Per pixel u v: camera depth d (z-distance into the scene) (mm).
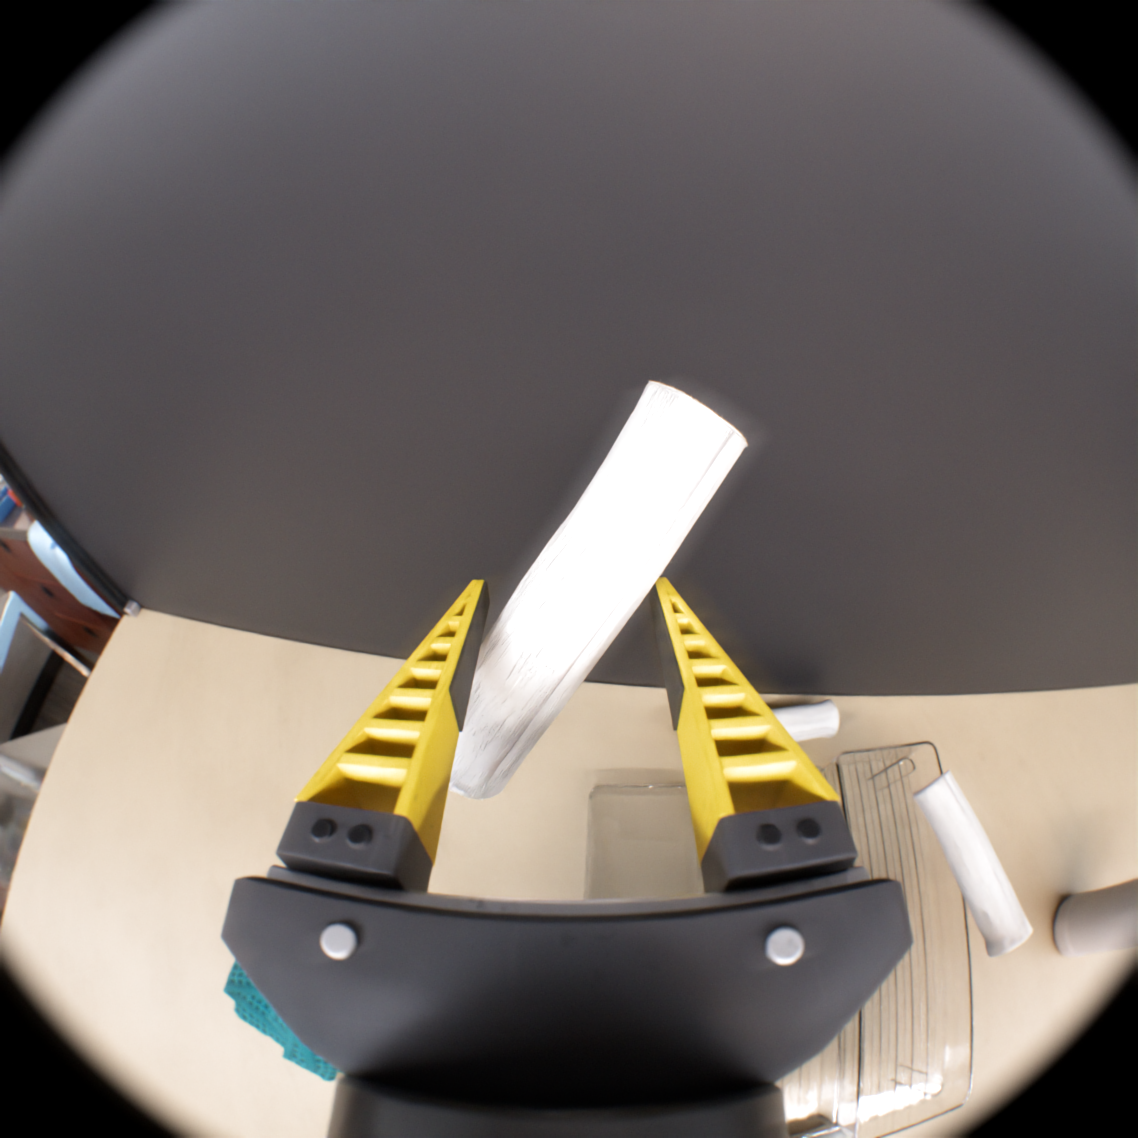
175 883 321
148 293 192
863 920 53
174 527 373
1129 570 243
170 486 327
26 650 1191
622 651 421
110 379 241
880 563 293
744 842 71
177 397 253
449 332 214
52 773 372
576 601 134
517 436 258
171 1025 221
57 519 405
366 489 304
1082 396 164
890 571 297
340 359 229
